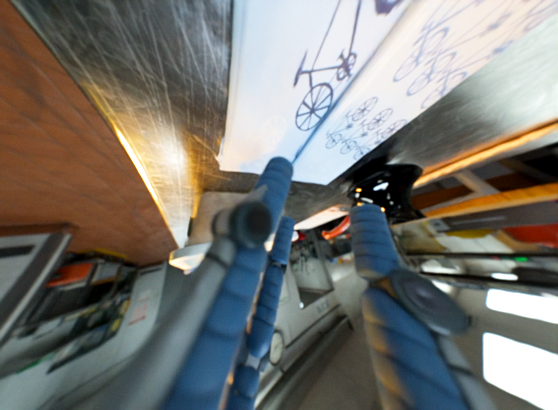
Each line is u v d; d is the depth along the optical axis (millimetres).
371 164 250
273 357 2060
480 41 111
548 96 214
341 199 413
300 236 747
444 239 5747
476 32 105
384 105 129
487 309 3260
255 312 75
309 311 2658
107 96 96
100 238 2290
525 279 1745
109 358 4358
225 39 82
